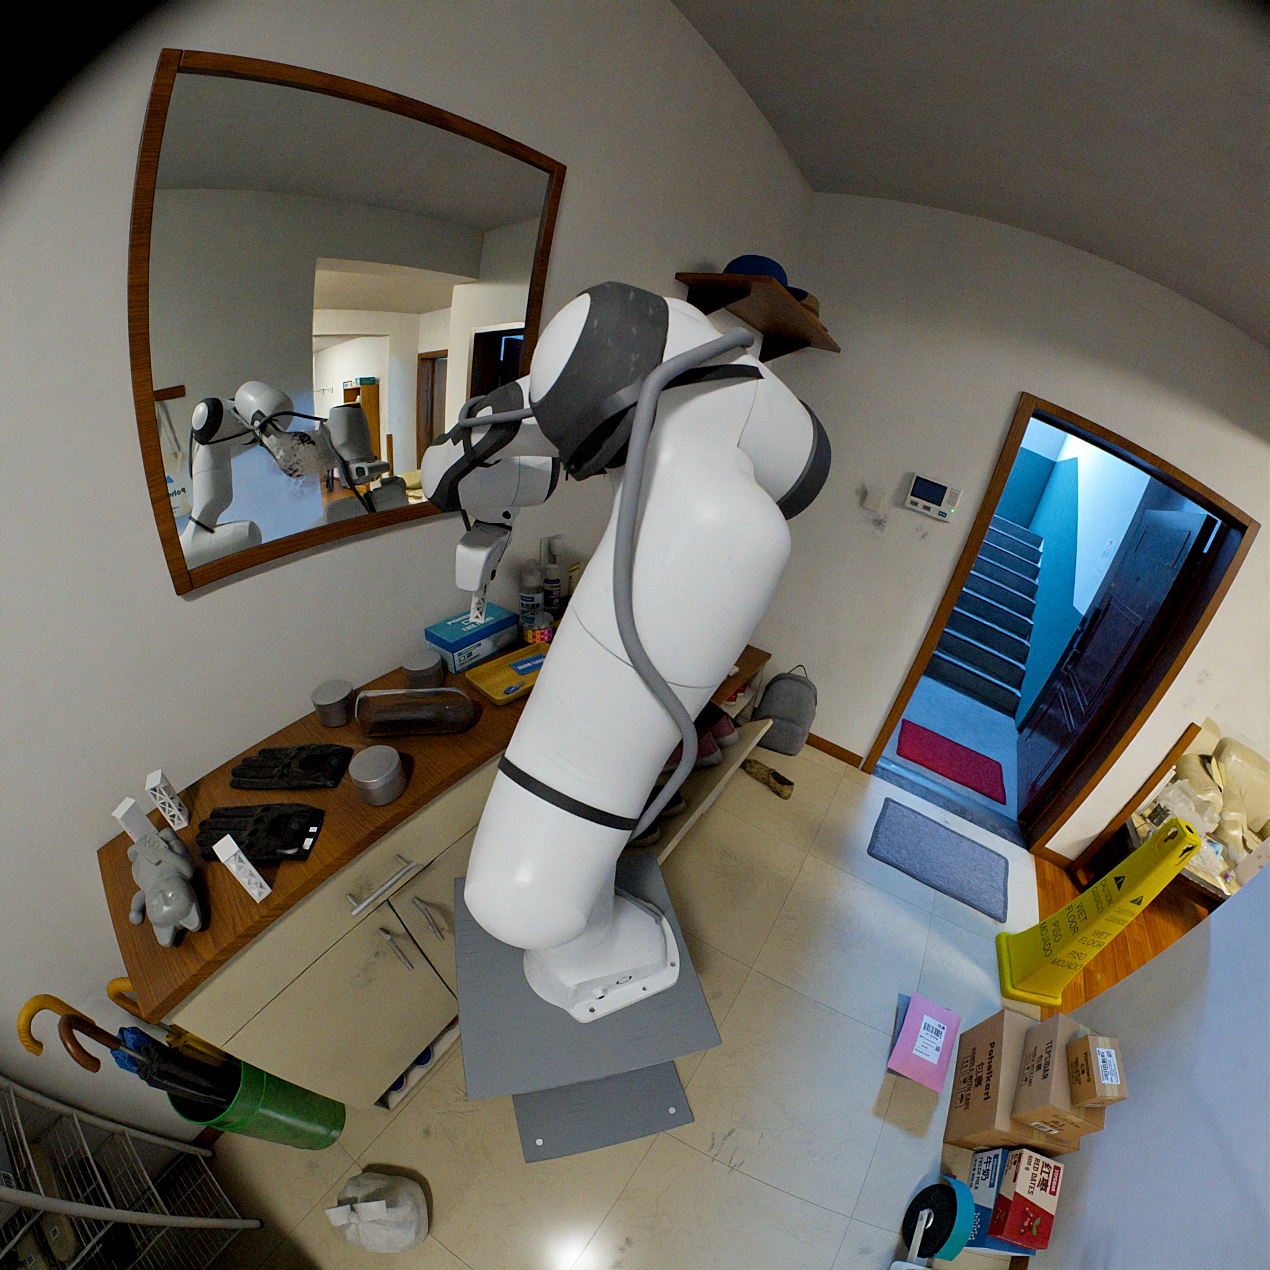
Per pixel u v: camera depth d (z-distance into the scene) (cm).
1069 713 219.6
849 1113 107.8
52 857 24.3
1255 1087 43.0
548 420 19.8
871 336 135.7
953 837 211.2
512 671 88.9
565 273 65.6
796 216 109.8
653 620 22.2
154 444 25.0
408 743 67.5
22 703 18.5
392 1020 70.2
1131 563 195.4
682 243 83.2
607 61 31.0
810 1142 100.0
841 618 205.2
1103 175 42.7
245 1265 32.4
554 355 17.3
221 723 51.0
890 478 163.8
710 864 173.9
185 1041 38.7
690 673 24.6
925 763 257.4
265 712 58.6
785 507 29.5
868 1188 89.8
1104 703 180.9
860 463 166.0
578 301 16.6
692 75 43.0
